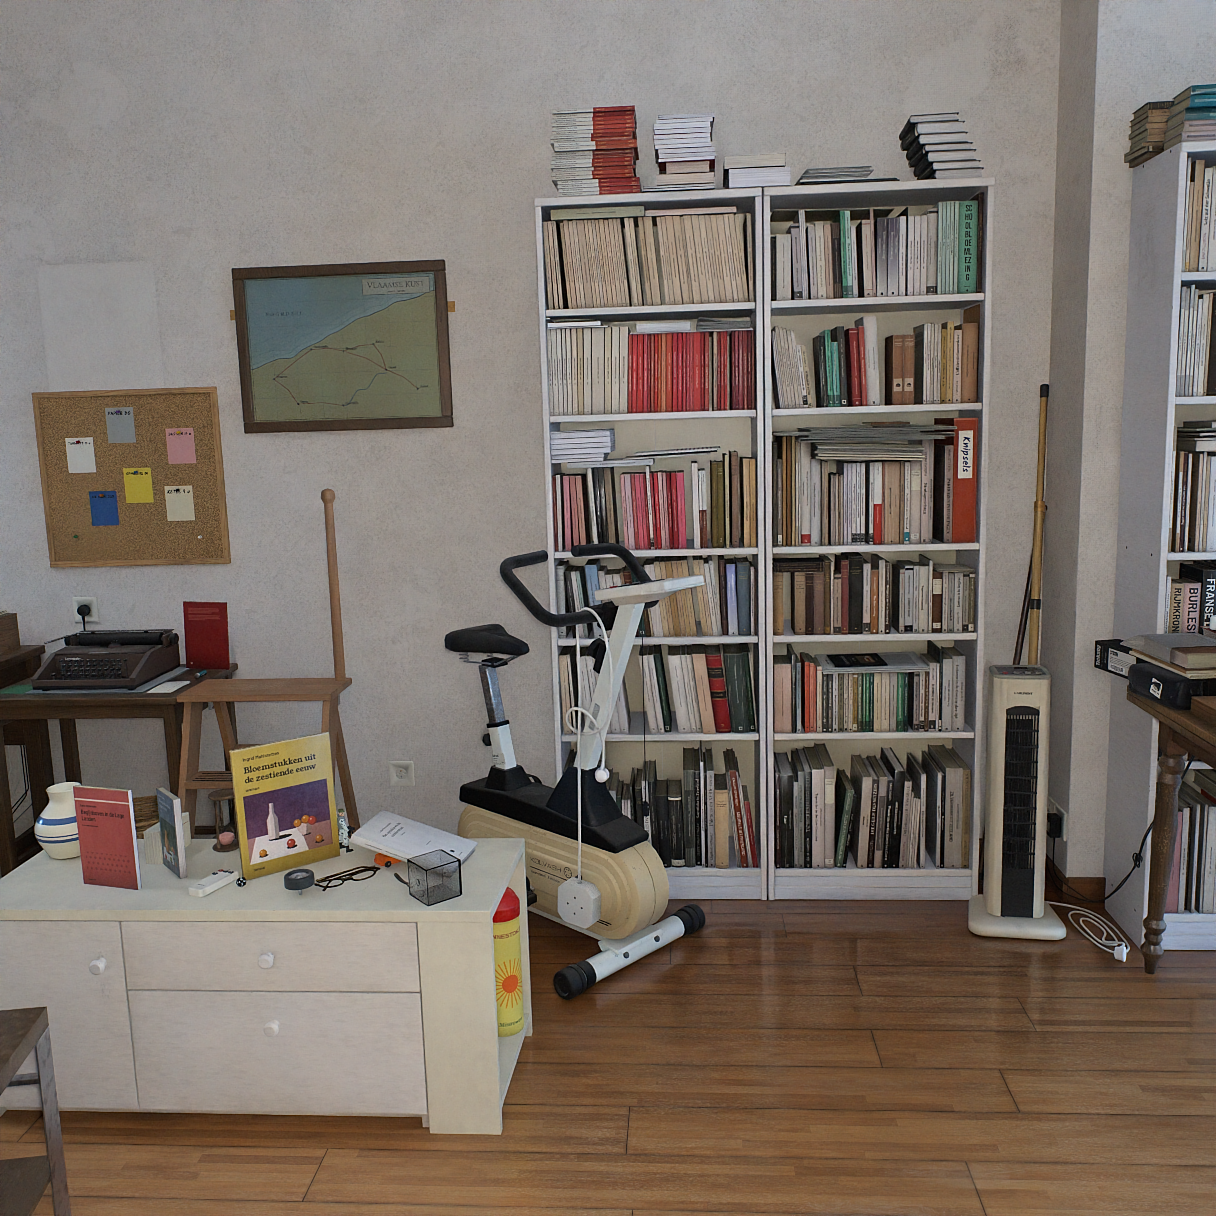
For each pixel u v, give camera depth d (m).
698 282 3.041
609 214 3.021
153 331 3.459
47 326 3.480
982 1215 1.979
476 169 3.312
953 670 3.156
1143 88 2.871
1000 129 3.190
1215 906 2.892
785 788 3.242
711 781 3.261
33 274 3.458
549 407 3.120
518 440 3.430
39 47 3.348
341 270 3.366
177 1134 2.277
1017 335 3.275
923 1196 2.032
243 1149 2.223
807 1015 2.654
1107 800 3.133
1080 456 3.037
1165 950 2.916
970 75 3.173
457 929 2.180
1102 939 2.966
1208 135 2.599
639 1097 2.353
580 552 2.966
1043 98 3.169
